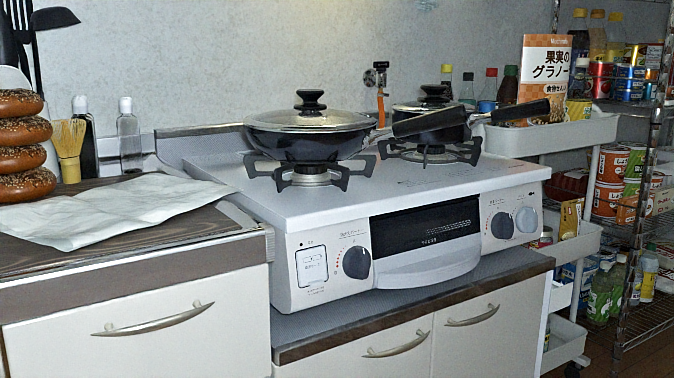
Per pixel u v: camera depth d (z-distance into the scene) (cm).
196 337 65.9
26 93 75.9
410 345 83.8
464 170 97.1
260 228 66.3
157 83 108.3
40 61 96.2
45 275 53.4
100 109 103.5
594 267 177.0
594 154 150.5
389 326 82.1
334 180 84.7
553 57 124.7
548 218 165.4
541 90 125.6
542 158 165.1
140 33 104.4
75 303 55.5
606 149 161.4
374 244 81.2
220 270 63.9
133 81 105.7
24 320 54.9
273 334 76.3
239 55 116.4
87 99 101.9
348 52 131.4
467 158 106.9
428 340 90.2
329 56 128.8
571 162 194.2
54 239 62.7
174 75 109.8
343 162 102.6
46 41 96.0
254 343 70.9
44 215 69.7
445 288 90.8
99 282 56.4
